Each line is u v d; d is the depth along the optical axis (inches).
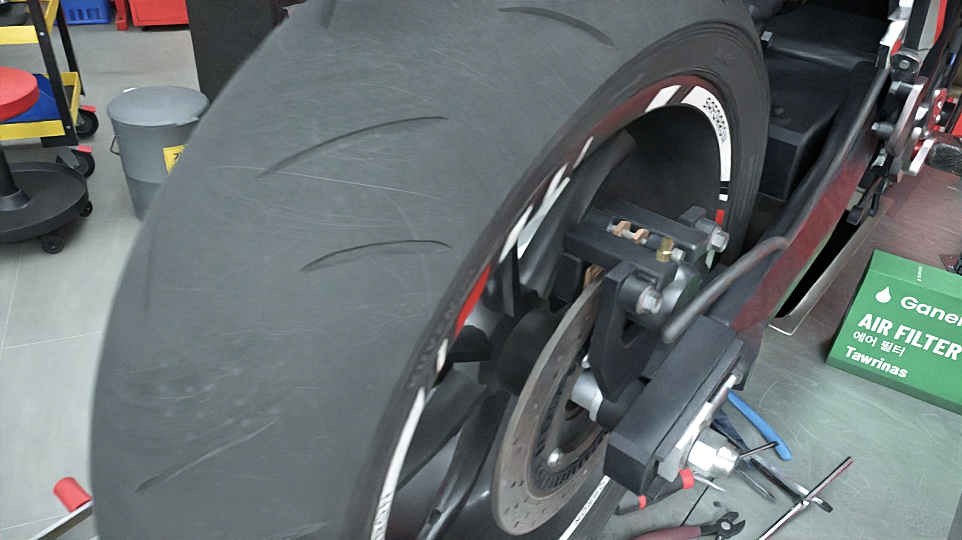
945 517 33.45
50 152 110.26
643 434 18.86
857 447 36.56
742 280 22.43
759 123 23.18
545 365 17.12
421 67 12.15
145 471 12.48
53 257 89.27
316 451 11.88
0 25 93.94
